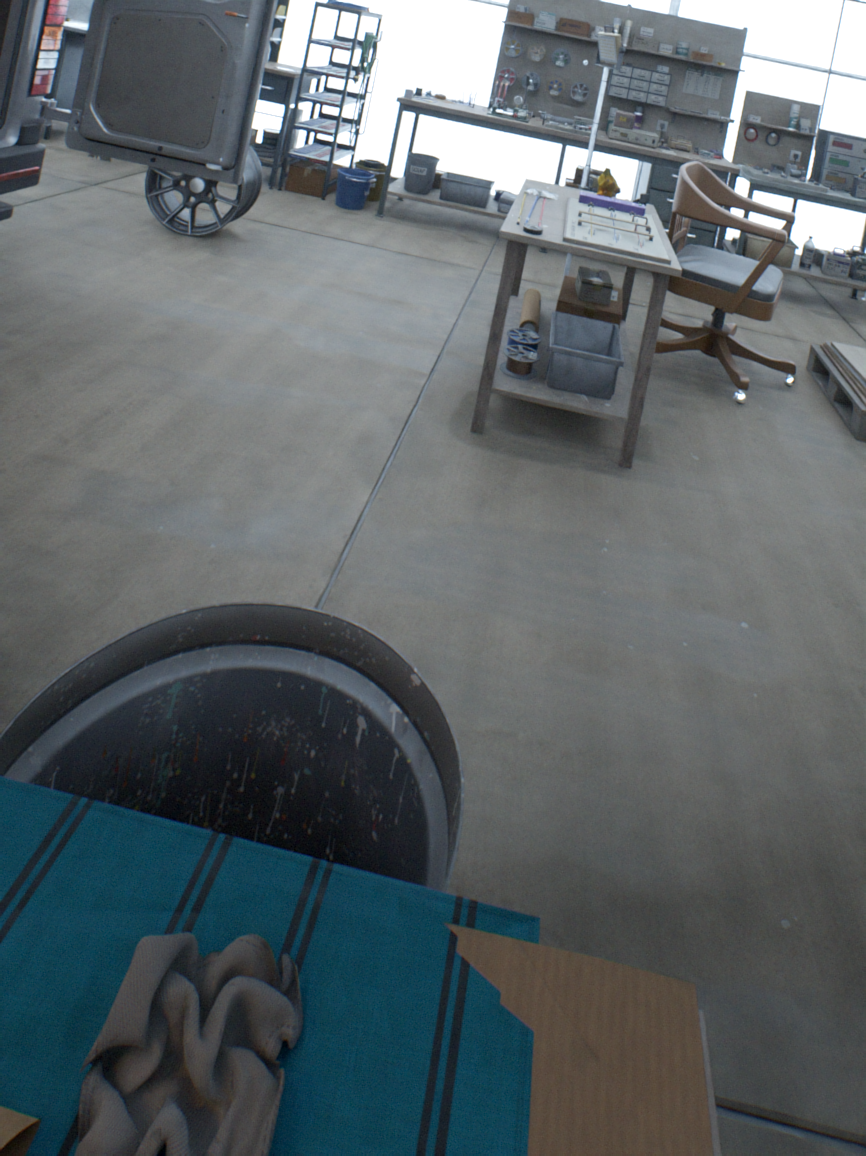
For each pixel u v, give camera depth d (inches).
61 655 64.00
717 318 157.72
